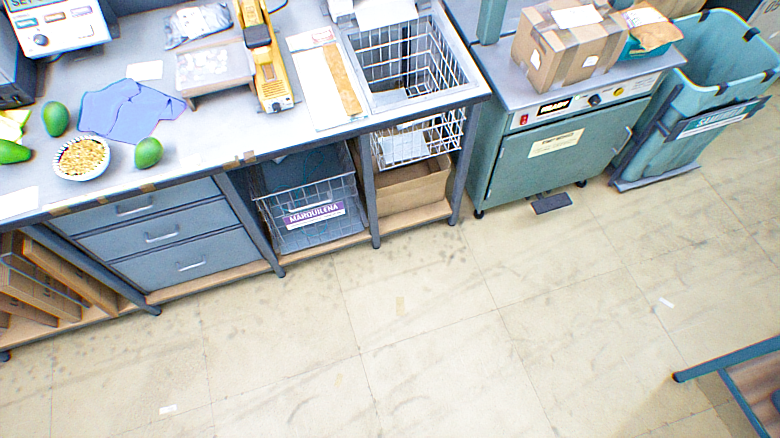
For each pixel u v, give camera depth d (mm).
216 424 1732
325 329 1892
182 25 1464
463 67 1378
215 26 1473
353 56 1416
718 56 1870
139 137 1288
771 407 1435
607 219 2092
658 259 1991
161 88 1381
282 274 1978
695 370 1623
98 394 1798
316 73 1386
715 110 1748
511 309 1906
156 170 1236
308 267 2027
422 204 1982
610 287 1938
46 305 1629
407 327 1885
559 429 1686
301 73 1388
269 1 1560
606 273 1968
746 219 2069
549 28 1322
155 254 1614
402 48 1999
